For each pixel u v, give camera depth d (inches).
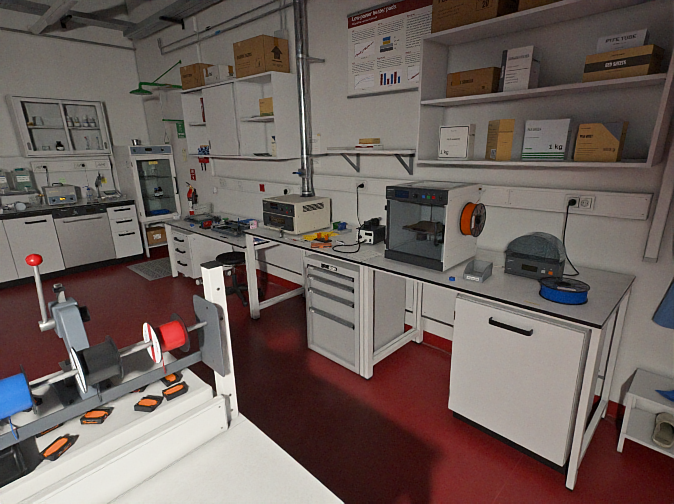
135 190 215.60
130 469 34.71
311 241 117.75
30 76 202.29
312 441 86.65
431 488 74.79
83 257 202.96
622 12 75.45
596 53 71.61
